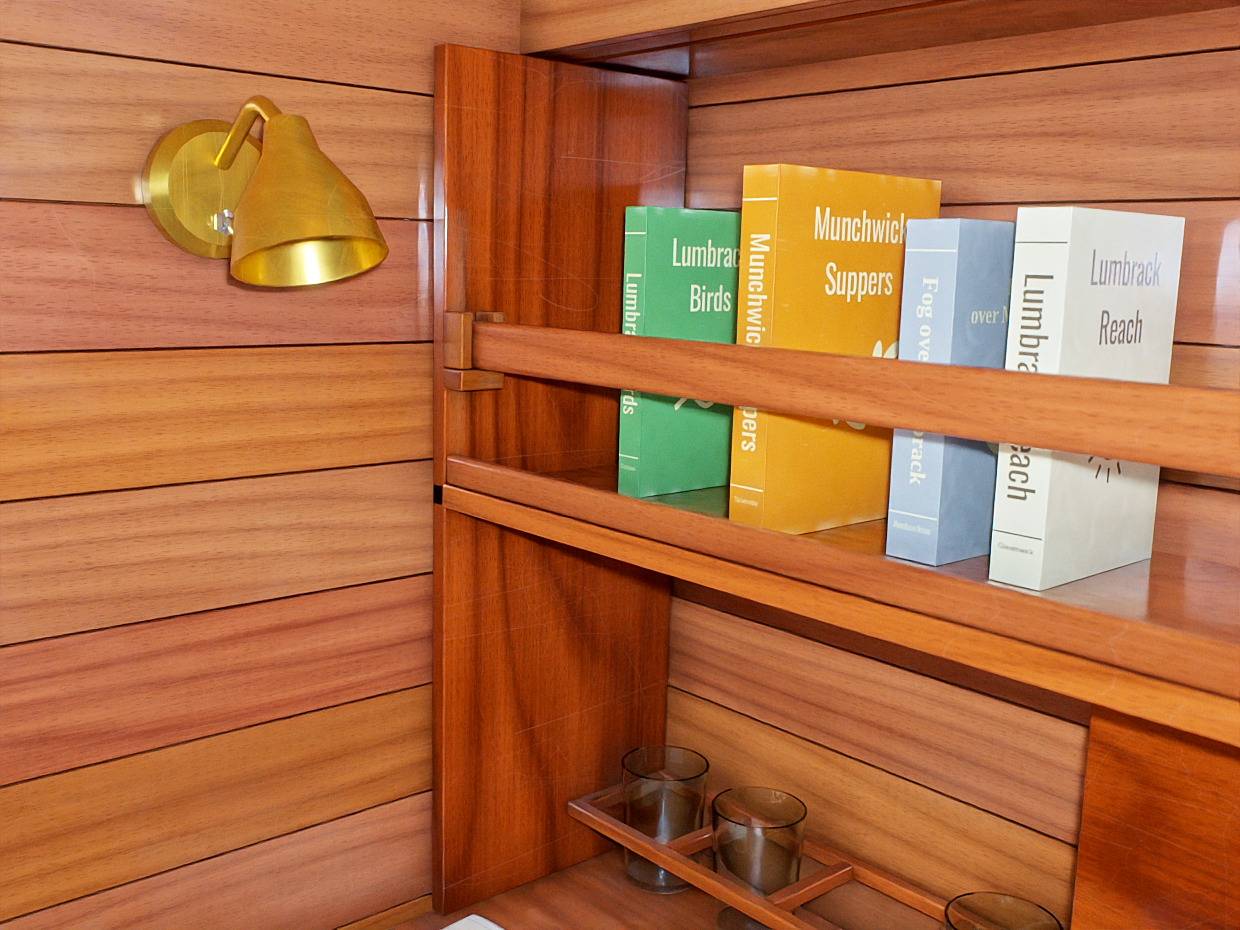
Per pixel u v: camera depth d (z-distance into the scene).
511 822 0.996
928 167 0.848
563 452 0.977
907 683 0.900
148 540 0.783
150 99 0.745
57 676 0.757
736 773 1.043
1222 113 0.698
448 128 0.865
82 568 0.758
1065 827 0.813
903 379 0.602
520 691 0.982
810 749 0.977
